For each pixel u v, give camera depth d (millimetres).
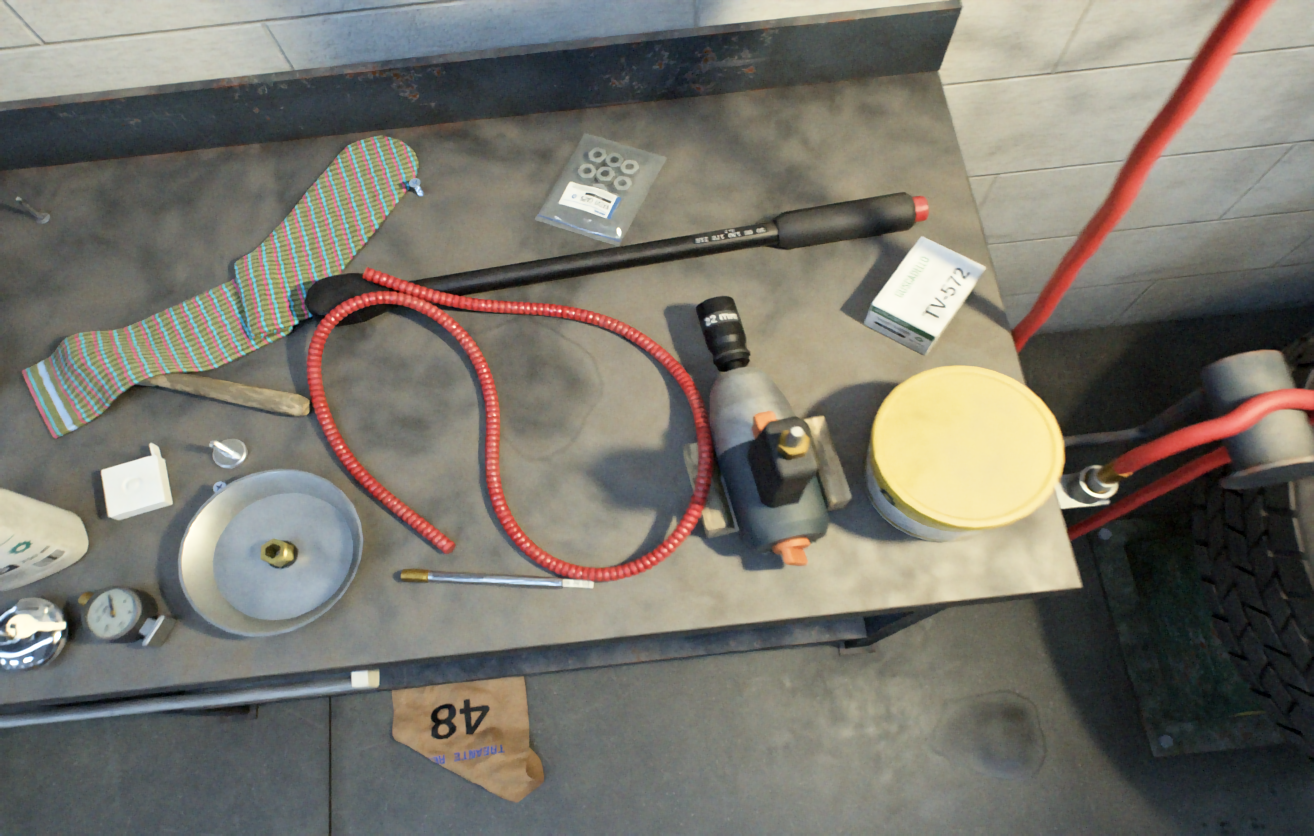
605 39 877
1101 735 1579
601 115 957
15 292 910
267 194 939
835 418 836
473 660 1437
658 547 771
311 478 806
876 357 855
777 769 1579
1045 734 1583
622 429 840
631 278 892
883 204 867
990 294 873
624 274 893
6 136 909
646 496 818
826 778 1571
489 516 817
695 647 1432
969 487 709
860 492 812
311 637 786
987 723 1592
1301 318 1825
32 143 923
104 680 780
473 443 840
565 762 1594
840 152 932
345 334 882
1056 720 1590
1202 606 1476
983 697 1607
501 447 838
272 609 790
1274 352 697
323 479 802
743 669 1636
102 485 839
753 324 871
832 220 864
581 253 871
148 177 951
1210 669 1470
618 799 1572
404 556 807
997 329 860
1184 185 1333
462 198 929
